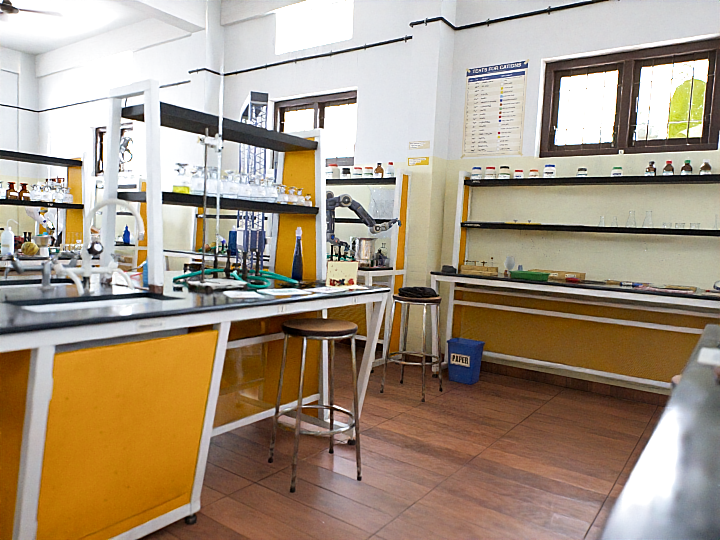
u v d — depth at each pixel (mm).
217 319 1750
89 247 1818
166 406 1687
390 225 4083
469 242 4372
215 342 1775
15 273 3744
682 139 3619
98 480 1564
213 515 1981
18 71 8318
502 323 3988
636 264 3666
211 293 2018
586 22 3802
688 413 821
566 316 3711
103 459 1557
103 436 1535
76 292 1867
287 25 5649
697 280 3464
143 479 1697
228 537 1845
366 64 4901
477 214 4324
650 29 3572
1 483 1482
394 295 3592
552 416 3296
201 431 1848
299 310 2073
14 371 1410
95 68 7697
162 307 1621
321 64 5206
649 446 679
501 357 3993
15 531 1421
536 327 4077
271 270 2976
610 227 3565
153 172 1971
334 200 3916
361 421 3047
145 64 6880
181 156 6513
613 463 2628
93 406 1482
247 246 3680
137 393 1586
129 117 2142
